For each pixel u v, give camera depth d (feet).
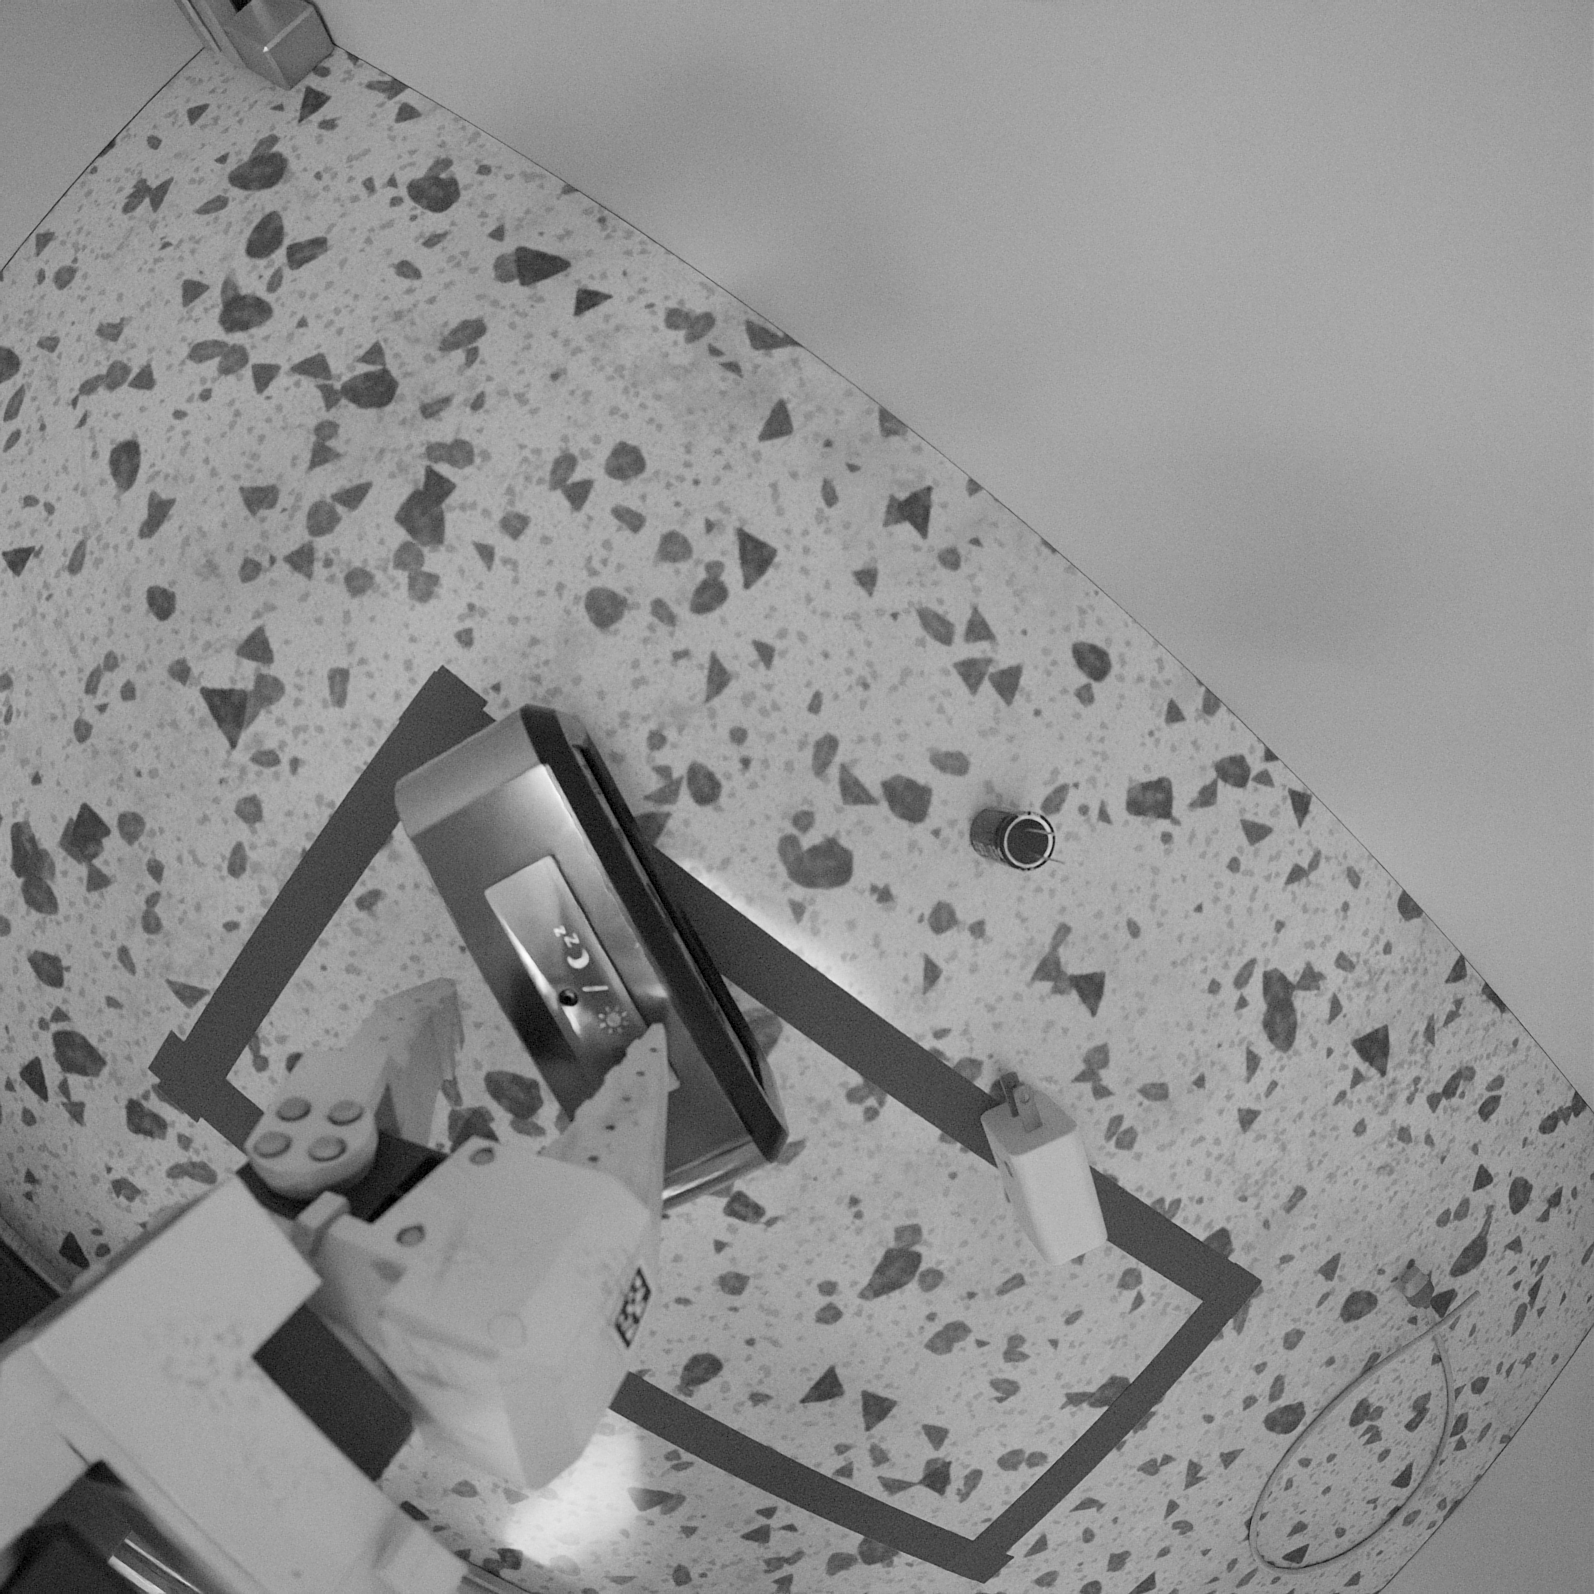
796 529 0.941
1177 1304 0.982
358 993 0.898
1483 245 0.322
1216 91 0.360
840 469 0.946
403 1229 0.381
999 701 0.960
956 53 0.447
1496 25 0.229
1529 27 0.219
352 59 0.893
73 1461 0.214
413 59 0.829
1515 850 0.732
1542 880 0.730
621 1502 0.918
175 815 0.879
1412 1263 1.020
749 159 0.681
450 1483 0.898
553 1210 0.402
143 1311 0.262
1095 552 0.906
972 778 0.957
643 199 0.853
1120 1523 0.979
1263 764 0.990
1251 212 0.414
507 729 0.687
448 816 0.667
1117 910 0.972
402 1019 0.619
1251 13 0.306
